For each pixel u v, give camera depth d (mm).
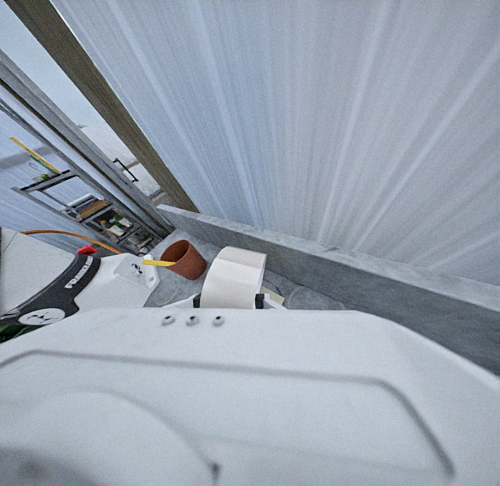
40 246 181
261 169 271
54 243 2360
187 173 448
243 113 211
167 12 172
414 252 224
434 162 142
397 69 116
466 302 78
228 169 324
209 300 104
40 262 173
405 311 115
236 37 155
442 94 113
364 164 176
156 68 236
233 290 100
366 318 59
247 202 381
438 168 144
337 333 52
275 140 215
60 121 908
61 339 58
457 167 137
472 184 139
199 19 161
